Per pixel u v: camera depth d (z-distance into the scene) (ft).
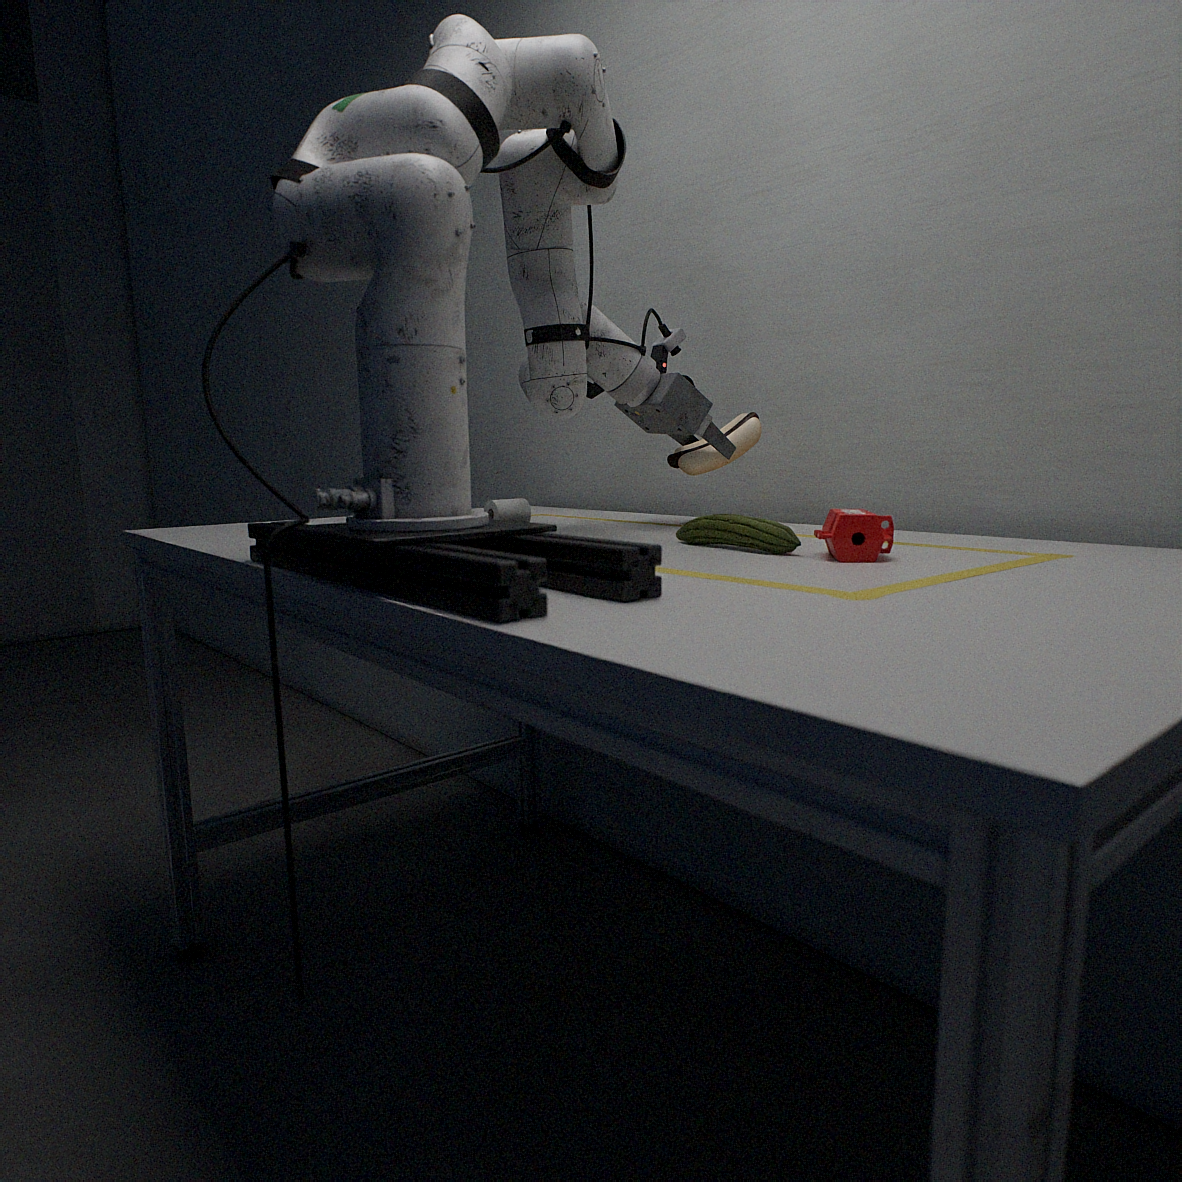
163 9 10.486
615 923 4.919
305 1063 3.820
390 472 2.371
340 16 7.267
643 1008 4.166
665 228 4.817
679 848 5.337
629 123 4.927
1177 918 3.286
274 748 7.930
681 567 2.676
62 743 8.146
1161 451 3.142
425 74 2.509
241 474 10.372
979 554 2.900
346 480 8.237
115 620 13.367
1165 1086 3.389
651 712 1.483
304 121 8.002
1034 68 3.308
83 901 5.240
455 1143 3.367
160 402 12.548
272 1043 3.953
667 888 5.304
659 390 3.759
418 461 2.363
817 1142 3.349
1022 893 1.019
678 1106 3.541
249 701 9.457
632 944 4.707
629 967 4.498
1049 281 3.358
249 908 5.134
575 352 3.461
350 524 2.441
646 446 5.135
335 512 8.508
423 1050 3.893
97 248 12.634
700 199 4.606
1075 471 3.369
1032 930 1.015
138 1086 3.694
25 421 12.290
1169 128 3.008
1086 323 3.277
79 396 12.699
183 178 10.668
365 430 2.404
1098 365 3.264
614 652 1.560
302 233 2.349
